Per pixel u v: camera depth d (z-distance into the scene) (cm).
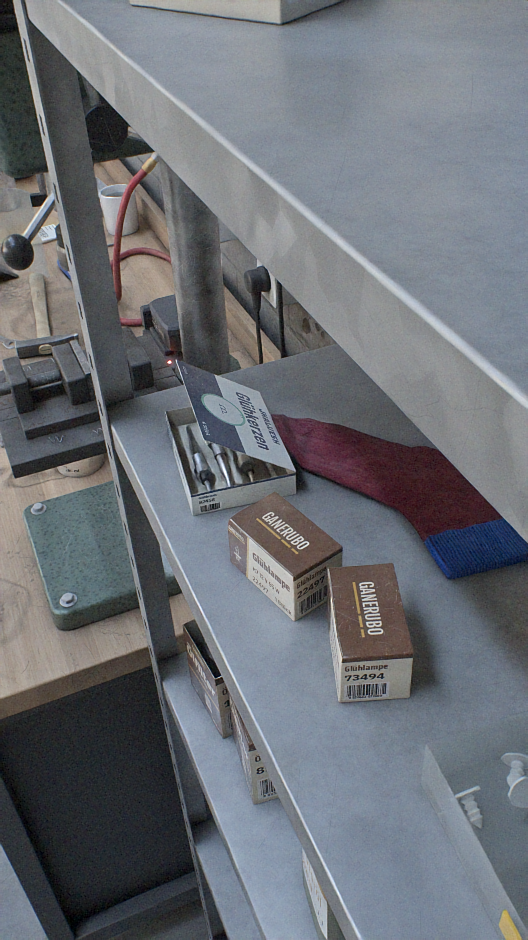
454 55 34.1
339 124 28.5
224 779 91.3
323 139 27.5
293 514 60.3
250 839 86.2
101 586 111.4
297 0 39.2
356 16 39.7
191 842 128.1
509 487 17.6
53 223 207.0
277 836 86.3
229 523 60.4
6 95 75.9
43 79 61.2
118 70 37.8
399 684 52.6
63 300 178.3
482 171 24.9
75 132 64.2
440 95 30.3
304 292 25.0
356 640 51.6
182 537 65.4
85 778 131.0
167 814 146.2
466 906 43.8
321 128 28.3
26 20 55.8
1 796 119.0
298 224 24.0
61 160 65.0
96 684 108.4
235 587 61.2
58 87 61.9
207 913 141.8
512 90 30.4
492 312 18.7
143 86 34.8
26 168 80.3
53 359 110.1
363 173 25.1
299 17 39.8
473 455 18.6
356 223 22.5
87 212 68.1
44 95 61.8
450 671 54.9
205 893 144.3
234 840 86.2
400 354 20.5
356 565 62.4
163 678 101.7
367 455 70.2
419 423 20.6
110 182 226.9
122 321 168.4
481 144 26.5
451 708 52.8
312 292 24.4
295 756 50.8
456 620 58.1
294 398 78.7
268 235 26.4
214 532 65.6
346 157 26.2
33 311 175.3
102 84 41.5
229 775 91.7
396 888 44.7
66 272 184.4
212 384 71.4
